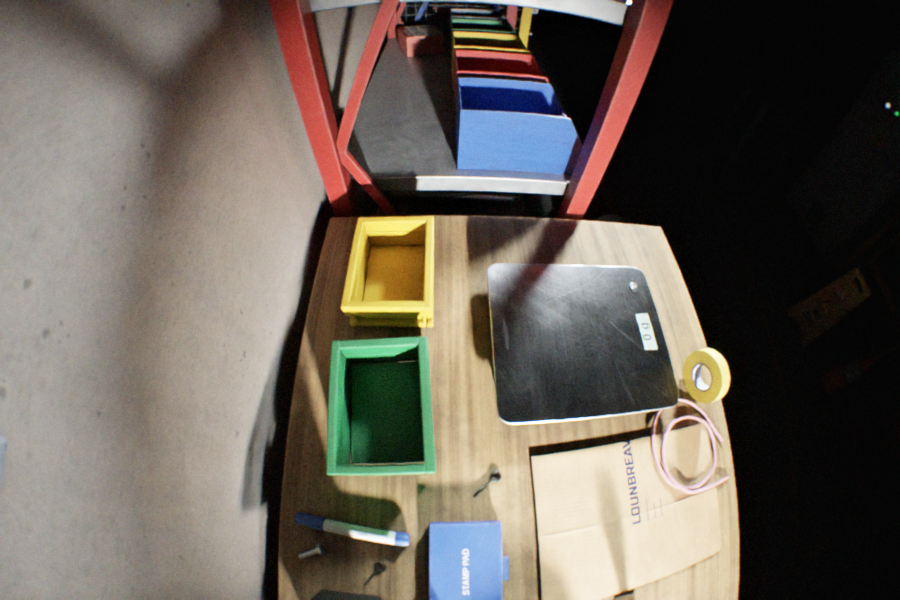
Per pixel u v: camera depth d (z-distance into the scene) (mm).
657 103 2756
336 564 303
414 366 422
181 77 194
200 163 249
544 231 560
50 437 92
